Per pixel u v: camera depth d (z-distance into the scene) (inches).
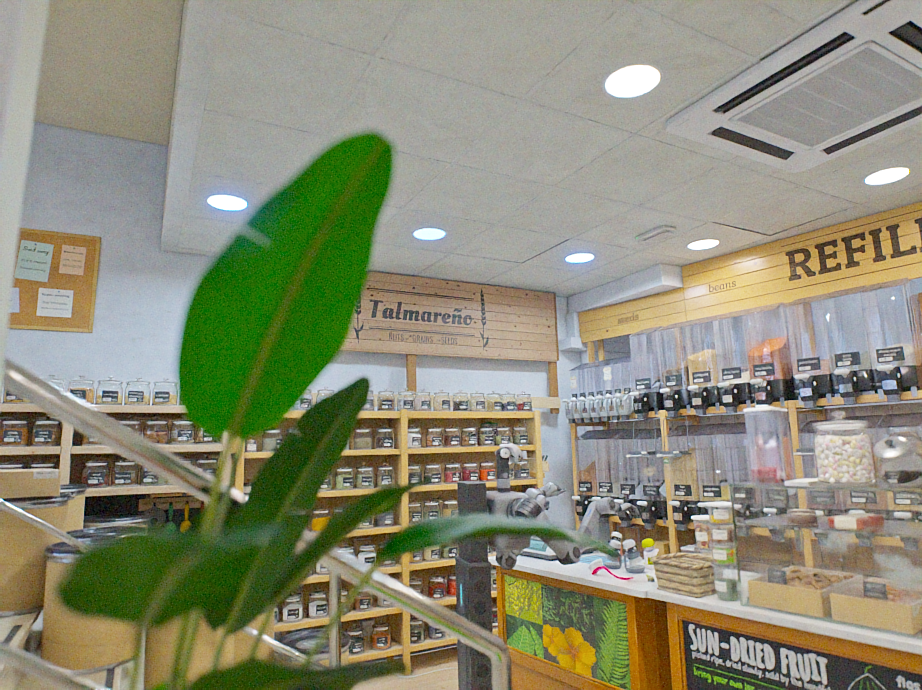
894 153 111.43
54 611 80.92
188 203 126.29
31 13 36.22
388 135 101.32
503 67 83.75
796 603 84.50
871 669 76.01
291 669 21.15
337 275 27.81
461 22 74.47
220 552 20.93
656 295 187.31
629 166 115.05
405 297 181.02
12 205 35.84
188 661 32.41
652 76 86.32
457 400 183.17
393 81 86.28
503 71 84.66
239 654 103.22
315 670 20.93
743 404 151.45
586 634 114.07
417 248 159.33
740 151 107.22
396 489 34.61
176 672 26.59
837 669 79.28
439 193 125.24
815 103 91.94
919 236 133.81
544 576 123.87
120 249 150.19
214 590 22.86
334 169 24.27
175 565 18.70
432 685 145.89
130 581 19.83
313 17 72.74
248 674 23.23
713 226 148.59
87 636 80.61
